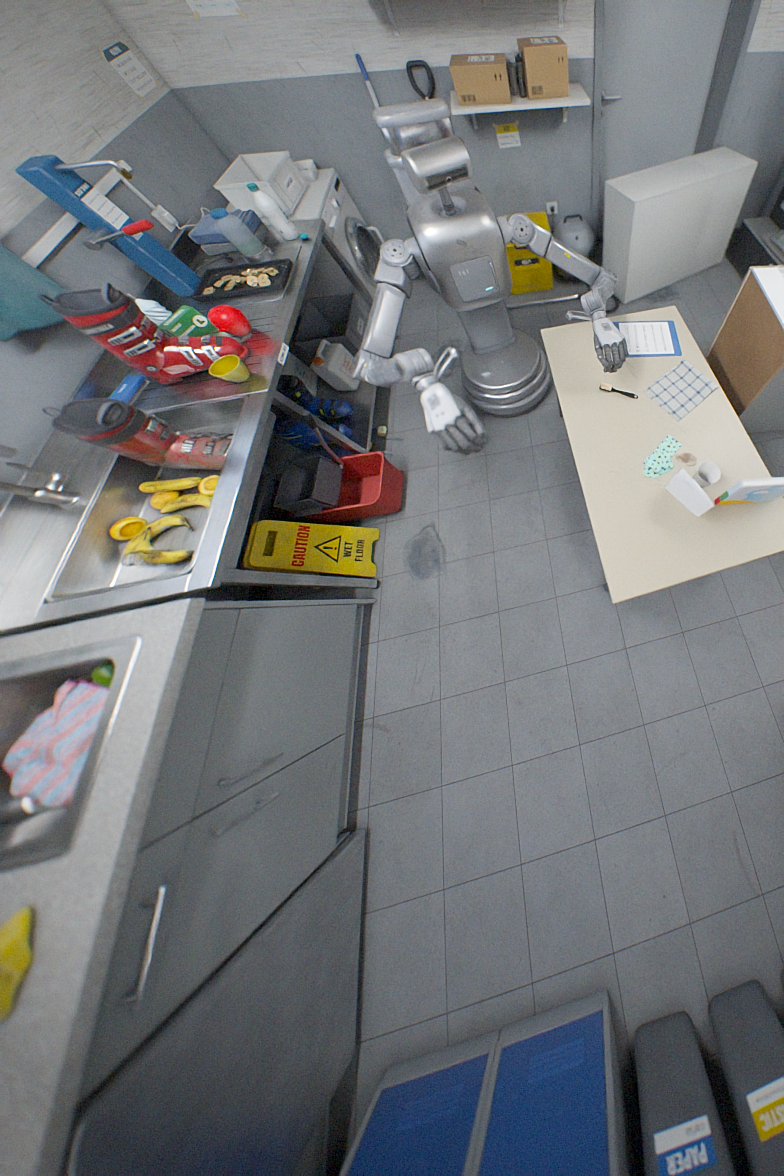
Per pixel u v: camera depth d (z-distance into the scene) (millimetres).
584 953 1068
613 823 1224
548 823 1222
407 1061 953
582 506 1824
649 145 2470
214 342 1138
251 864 825
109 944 545
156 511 1053
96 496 953
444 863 1166
